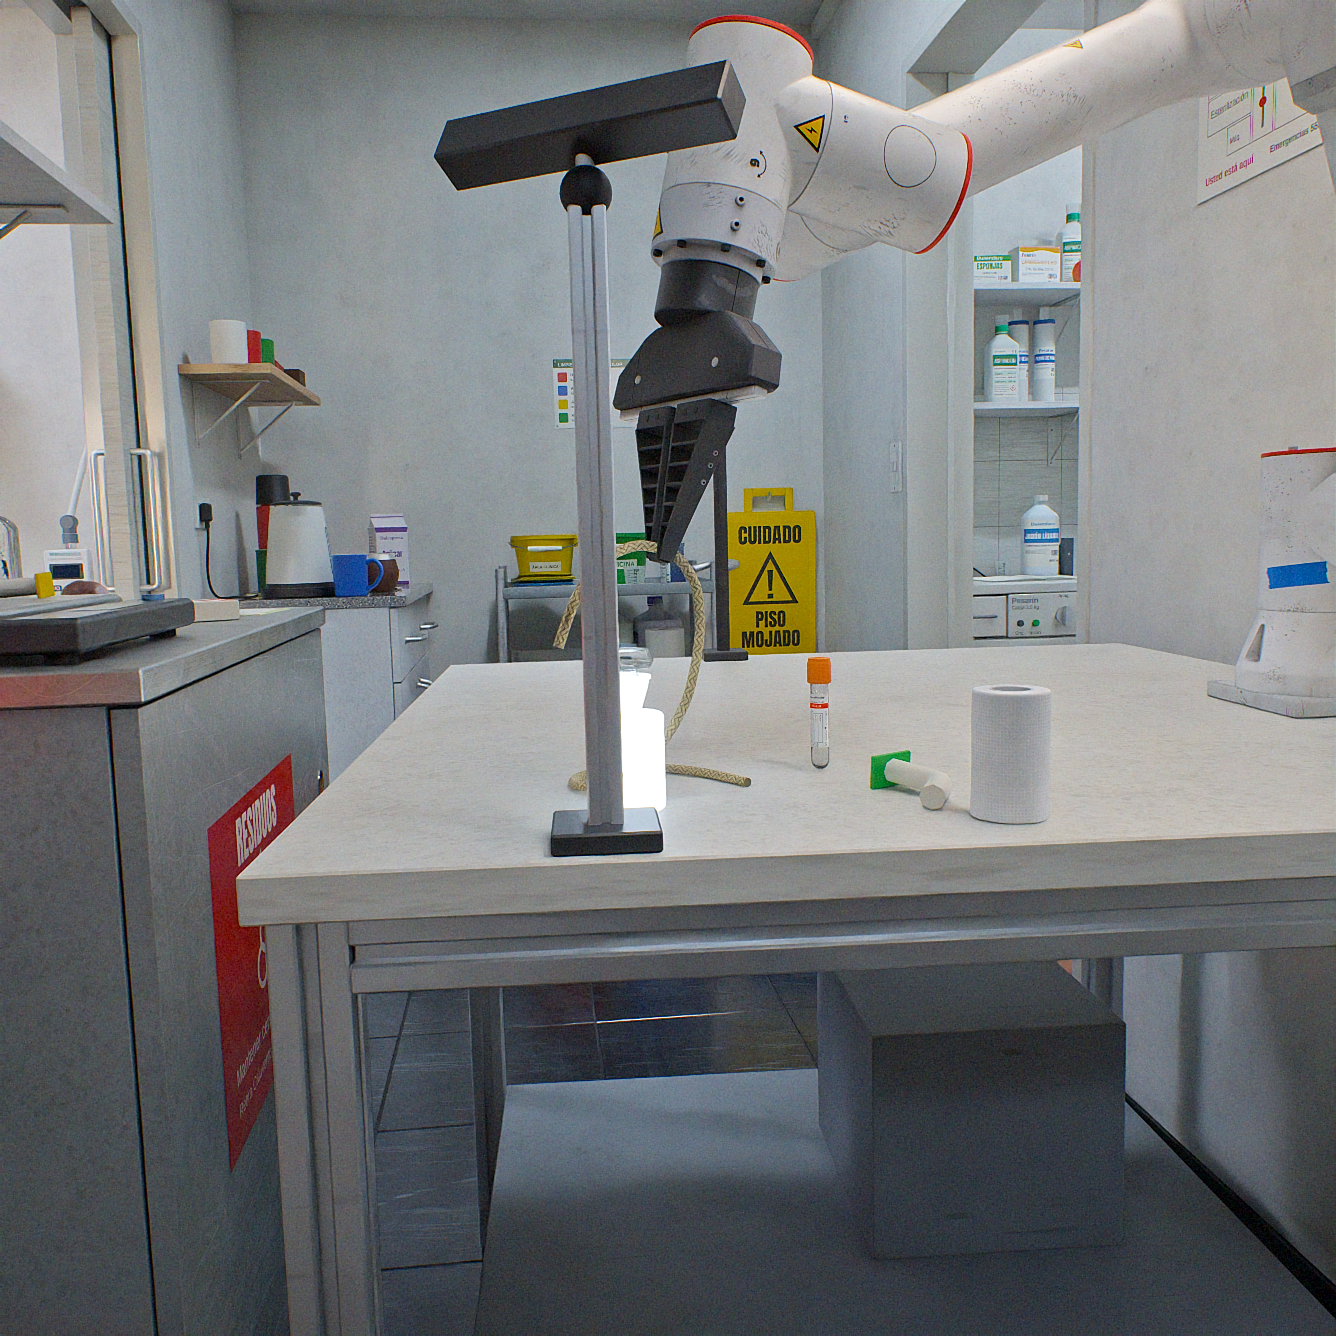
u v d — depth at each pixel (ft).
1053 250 11.315
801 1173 4.734
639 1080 5.579
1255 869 2.141
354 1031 2.119
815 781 2.667
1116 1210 4.194
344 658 8.921
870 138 2.421
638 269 11.502
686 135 1.960
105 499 8.227
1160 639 5.696
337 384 11.305
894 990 4.467
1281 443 4.735
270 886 2.030
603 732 2.153
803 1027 7.989
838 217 2.529
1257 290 4.850
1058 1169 4.163
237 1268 3.388
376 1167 6.345
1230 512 5.094
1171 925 2.185
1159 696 3.826
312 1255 2.140
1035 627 10.518
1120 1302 3.899
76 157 7.977
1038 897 2.155
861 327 10.407
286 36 10.931
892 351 9.577
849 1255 4.190
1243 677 3.572
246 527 10.598
